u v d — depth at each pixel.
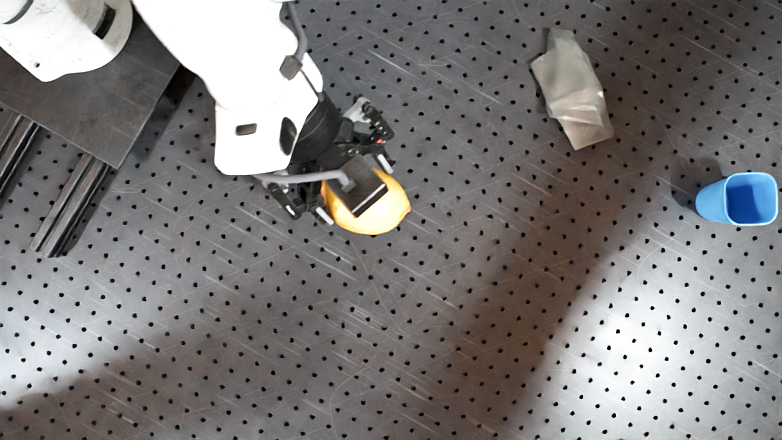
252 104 0.557
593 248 0.898
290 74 0.546
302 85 0.572
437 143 0.903
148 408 0.891
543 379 0.892
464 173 0.902
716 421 0.890
